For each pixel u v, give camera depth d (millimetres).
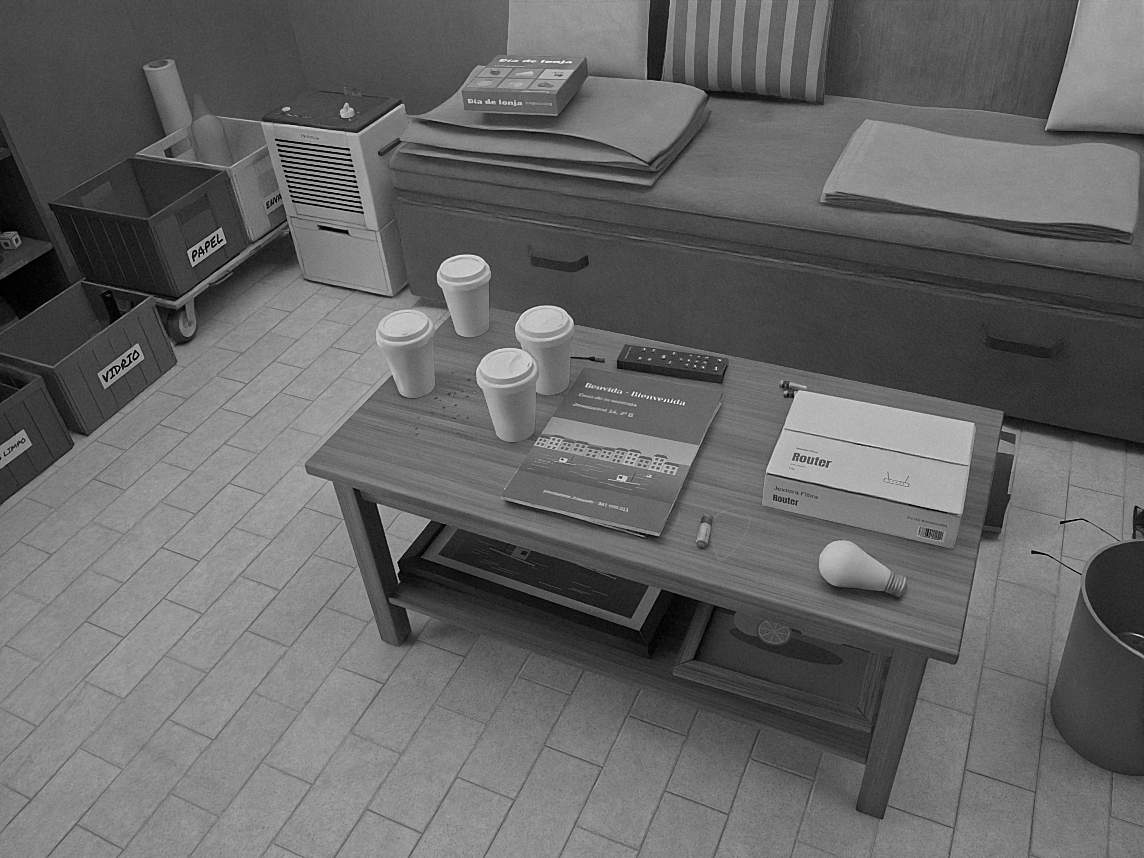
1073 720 1388
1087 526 1763
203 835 1404
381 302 2547
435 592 1572
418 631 1678
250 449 2102
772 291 2021
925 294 1876
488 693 1568
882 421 1294
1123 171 1831
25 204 2236
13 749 1539
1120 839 1308
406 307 2519
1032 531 1763
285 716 1558
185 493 2002
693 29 2295
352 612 1721
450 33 3025
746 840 1347
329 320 2495
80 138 2621
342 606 1734
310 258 2588
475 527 1357
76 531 1933
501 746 1490
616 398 1444
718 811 1383
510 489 1303
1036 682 1513
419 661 1627
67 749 1533
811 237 1905
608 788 1423
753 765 1436
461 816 1403
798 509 1249
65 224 2352
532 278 2281
